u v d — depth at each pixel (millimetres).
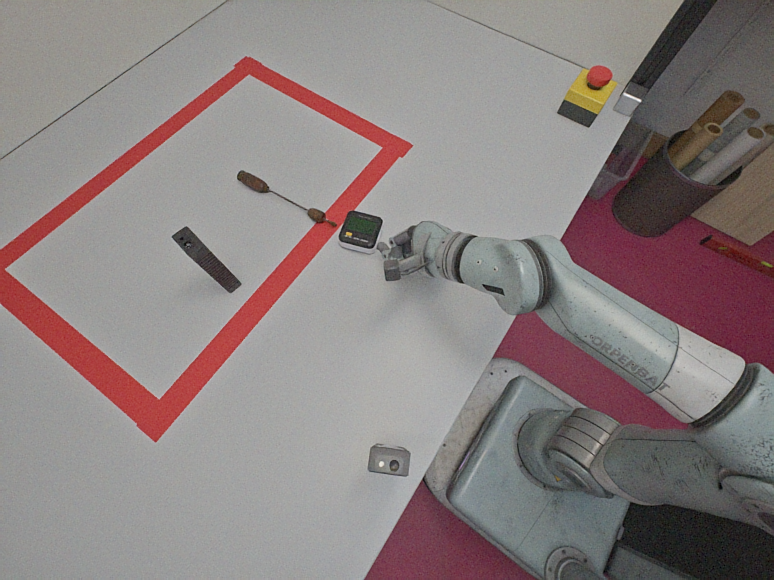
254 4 815
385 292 547
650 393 298
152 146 652
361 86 718
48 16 591
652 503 432
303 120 681
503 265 355
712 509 334
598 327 307
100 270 556
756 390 254
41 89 632
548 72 740
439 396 490
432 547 1065
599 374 1266
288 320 528
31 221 588
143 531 426
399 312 535
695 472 336
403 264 418
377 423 475
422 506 1105
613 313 304
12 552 417
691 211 1324
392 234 587
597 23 675
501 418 723
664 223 1389
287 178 628
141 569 412
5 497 438
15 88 604
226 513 434
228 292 544
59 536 423
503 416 724
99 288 544
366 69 737
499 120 687
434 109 696
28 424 470
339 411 481
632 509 660
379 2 823
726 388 262
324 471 453
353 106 696
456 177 633
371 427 473
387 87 718
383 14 807
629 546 615
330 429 472
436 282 555
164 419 474
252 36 772
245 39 768
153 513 433
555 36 733
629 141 1634
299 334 521
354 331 523
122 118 677
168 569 412
